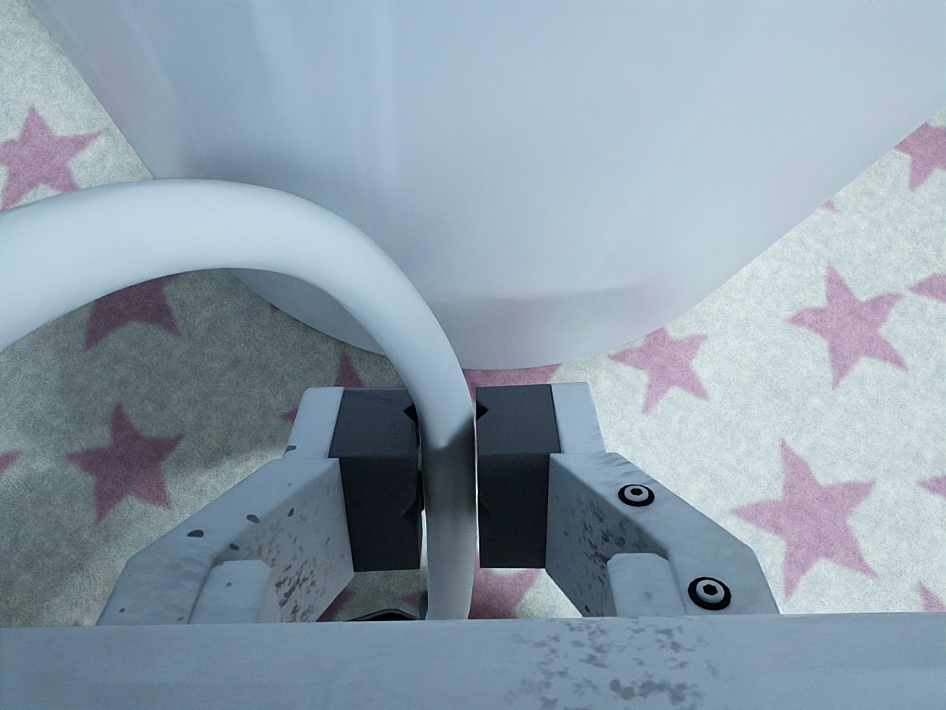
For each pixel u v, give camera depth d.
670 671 0.054
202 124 0.148
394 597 0.260
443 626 0.059
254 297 0.281
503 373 0.282
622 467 0.086
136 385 0.267
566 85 0.107
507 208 0.146
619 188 0.139
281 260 0.066
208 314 0.276
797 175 0.151
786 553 0.274
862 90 0.120
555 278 0.184
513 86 0.108
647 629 0.058
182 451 0.264
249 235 0.061
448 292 0.196
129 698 0.053
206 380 0.271
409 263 0.181
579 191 0.139
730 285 0.297
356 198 0.153
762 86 0.111
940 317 0.301
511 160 0.128
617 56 0.101
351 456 0.090
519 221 0.152
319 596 0.093
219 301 0.279
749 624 0.058
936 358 0.297
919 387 0.293
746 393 0.287
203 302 0.277
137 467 0.261
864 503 0.280
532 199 0.142
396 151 0.131
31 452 0.259
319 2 0.099
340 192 0.152
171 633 0.058
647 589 0.070
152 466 0.262
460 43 0.101
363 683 0.053
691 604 0.069
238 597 0.070
